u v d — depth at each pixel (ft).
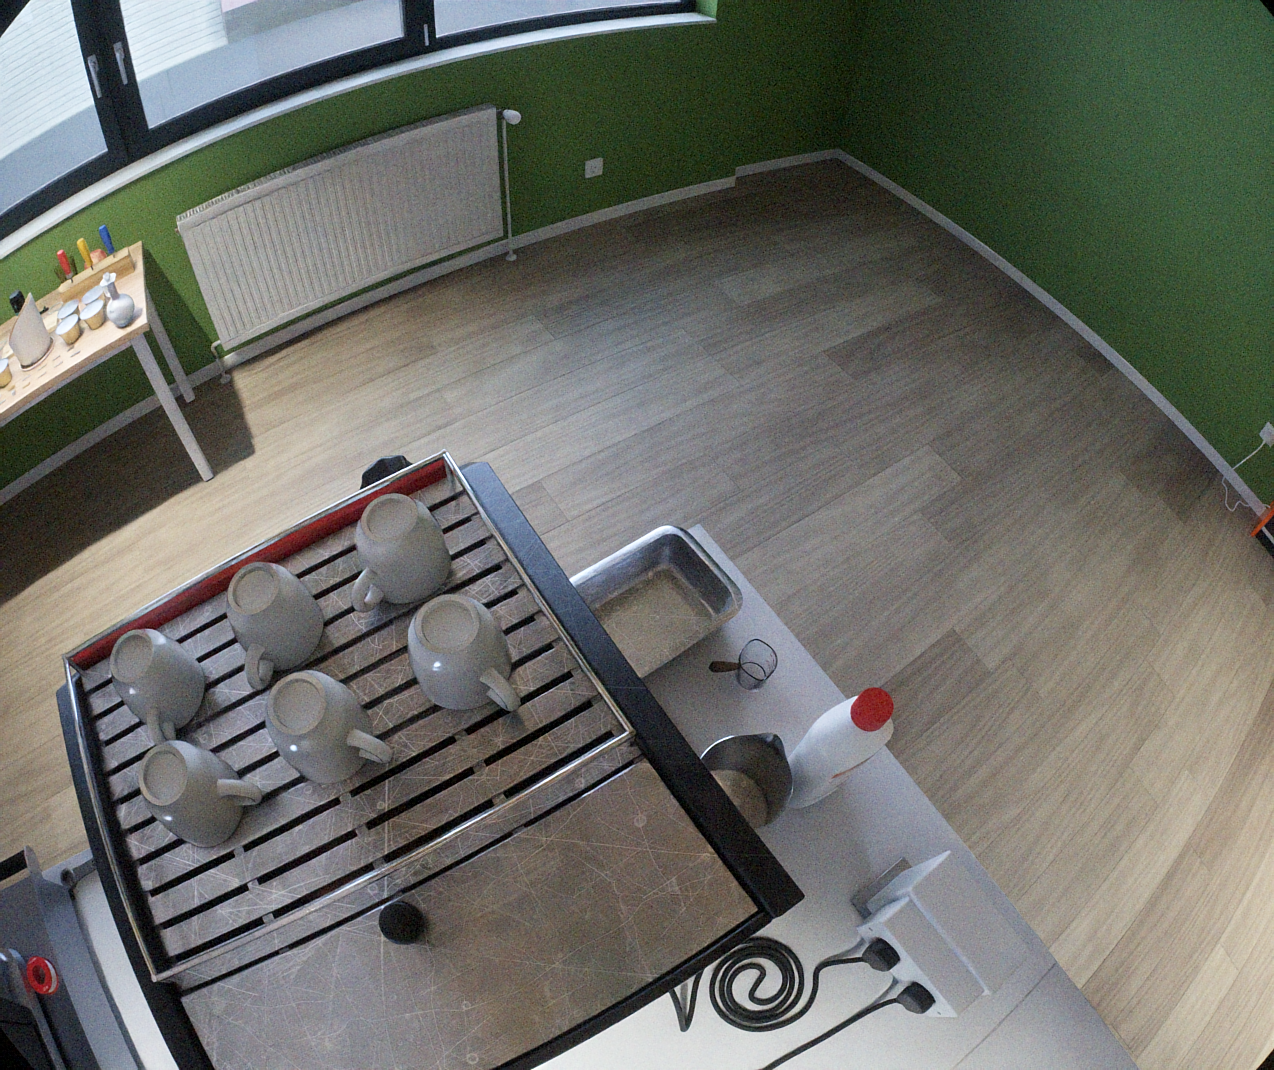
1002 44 8.094
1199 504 7.898
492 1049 0.981
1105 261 8.733
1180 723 6.043
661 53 8.451
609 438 7.758
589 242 9.938
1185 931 4.703
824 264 10.009
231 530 6.807
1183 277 7.631
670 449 7.717
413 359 8.351
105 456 7.296
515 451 7.588
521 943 1.102
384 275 8.465
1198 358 7.992
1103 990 4.485
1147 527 7.573
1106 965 4.629
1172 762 5.787
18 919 1.745
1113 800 5.588
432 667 1.264
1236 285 6.872
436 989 1.036
